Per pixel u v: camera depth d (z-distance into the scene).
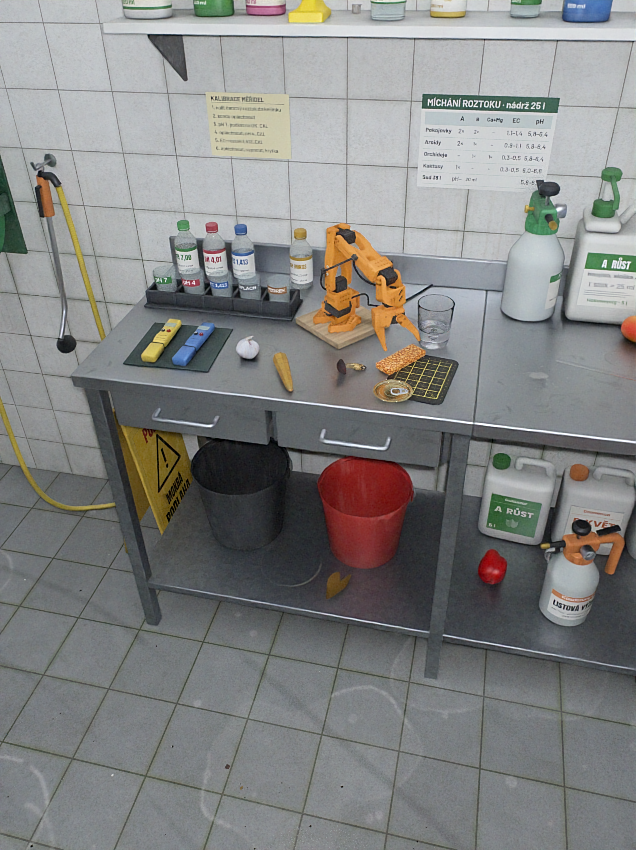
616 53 1.480
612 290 1.620
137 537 1.894
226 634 2.080
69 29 1.710
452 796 1.695
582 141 1.594
